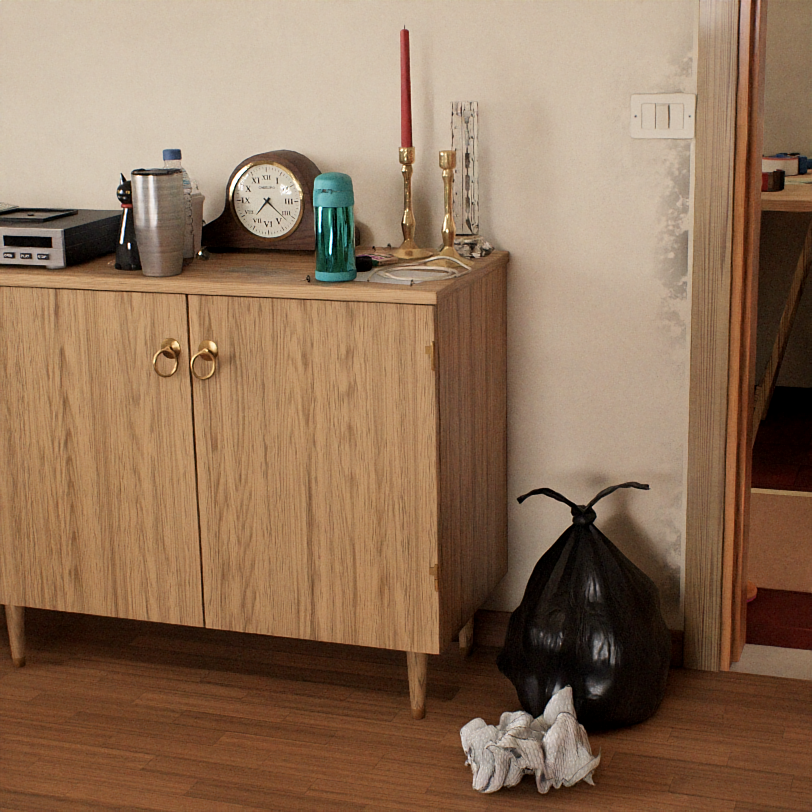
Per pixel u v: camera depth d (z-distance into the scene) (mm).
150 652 3219
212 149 3164
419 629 2773
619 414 3026
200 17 3106
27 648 3250
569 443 3072
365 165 3070
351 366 2695
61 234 2856
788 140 4791
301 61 3061
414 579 2753
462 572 2869
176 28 3127
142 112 3194
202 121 3157
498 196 3000
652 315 2960
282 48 3067
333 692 3016
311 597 2826
